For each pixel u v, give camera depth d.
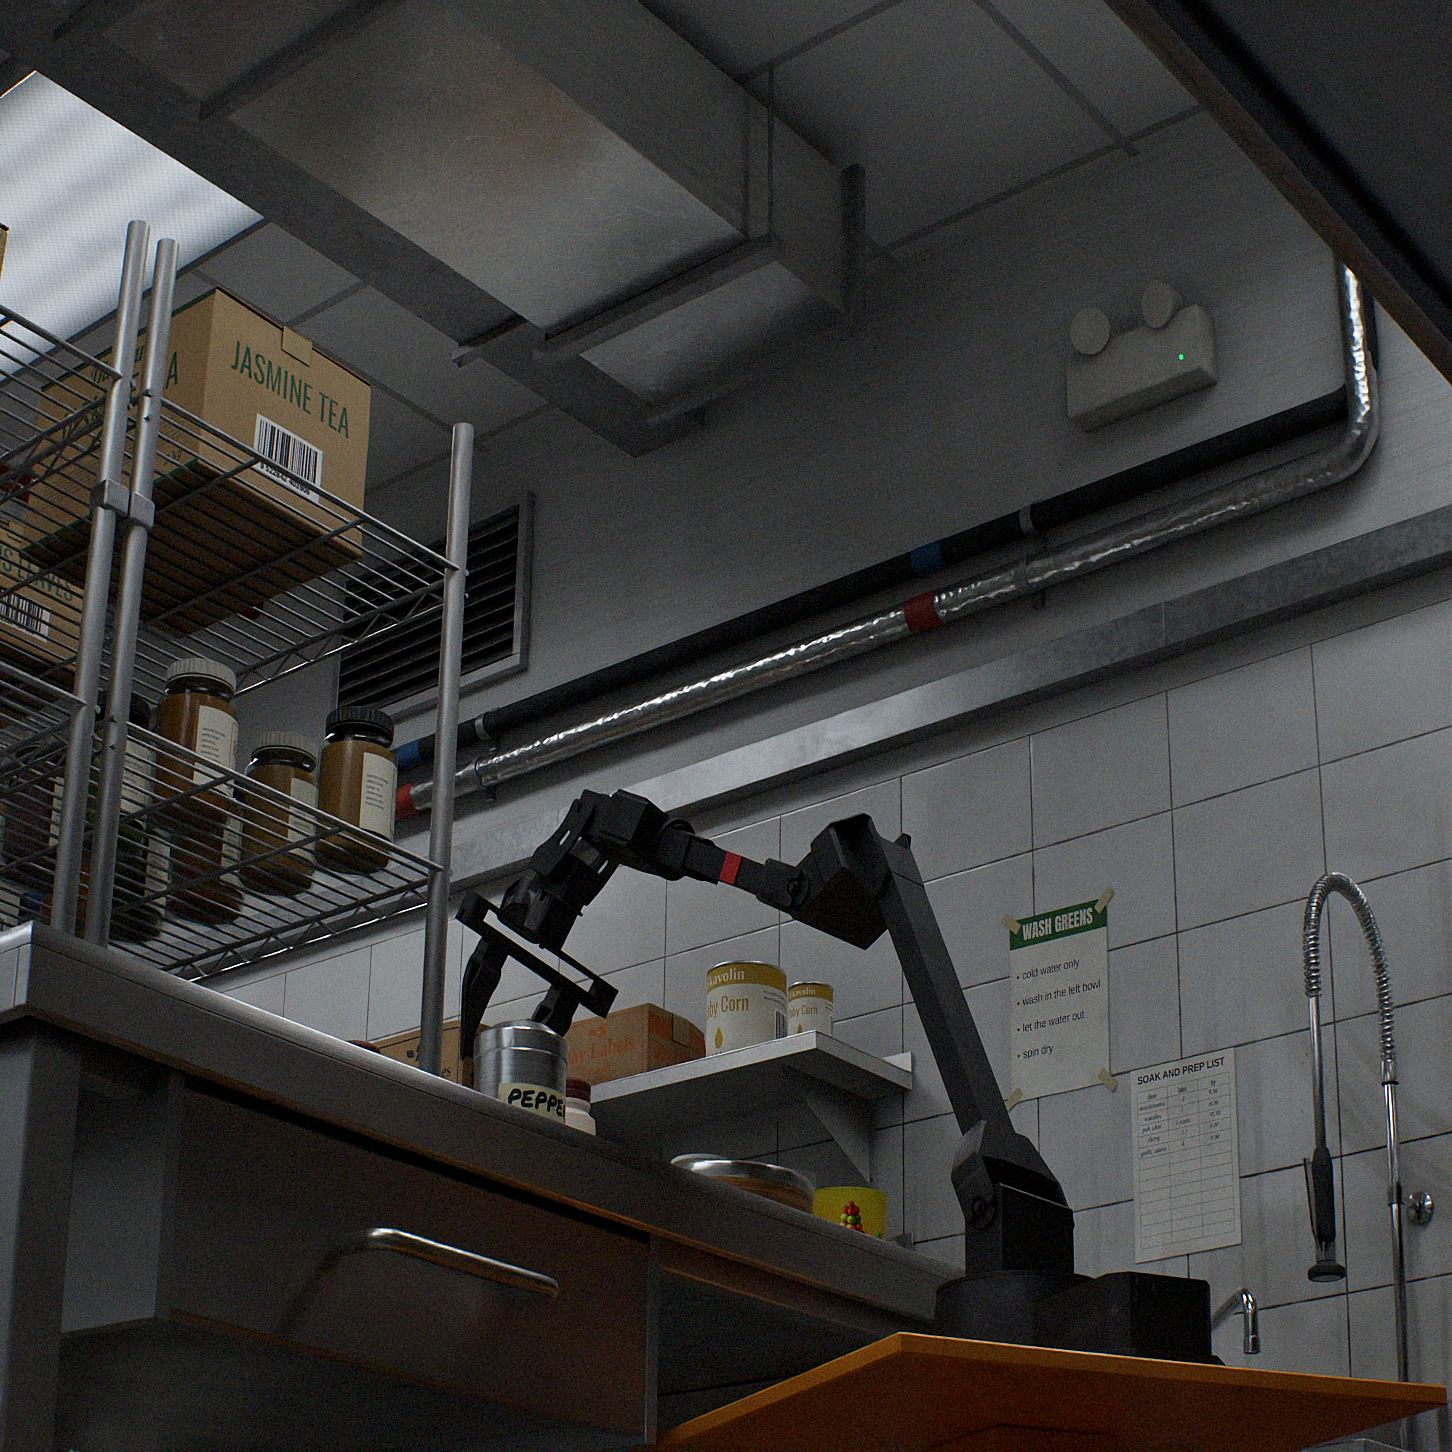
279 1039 1.574
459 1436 1.876
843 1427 1.743
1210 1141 4.340
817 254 4.865
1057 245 5.104
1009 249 5.186
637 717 5.426
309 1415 1.823
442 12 4.136
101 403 2.671
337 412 3.001
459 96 4.331
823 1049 4.585
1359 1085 4.184
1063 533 4.903
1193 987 4.448
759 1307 1.975
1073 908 4.657
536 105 4.352
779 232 4.775
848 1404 1.669
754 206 4.726
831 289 4.879
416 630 6.439
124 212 5.151
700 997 5.192
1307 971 3.877
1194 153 4.936
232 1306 1.523
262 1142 1.570
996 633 4.946
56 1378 1.419
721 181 4.656
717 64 4.821
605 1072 4.951
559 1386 1.734
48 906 3.017
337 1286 1.594
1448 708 4.260
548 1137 1.750
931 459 5.173
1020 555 4.958
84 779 2.489
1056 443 4.973
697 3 4.665
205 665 2.803
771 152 4.745
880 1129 4.809
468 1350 1.673
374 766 2.879
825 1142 4.886
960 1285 1.784
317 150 4.465
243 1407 1.806
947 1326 1.785
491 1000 5.585
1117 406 4.835
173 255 2.722
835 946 4.999
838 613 5.226
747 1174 2.088
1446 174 0.116
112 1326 1.501
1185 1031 4.434
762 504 5.450
